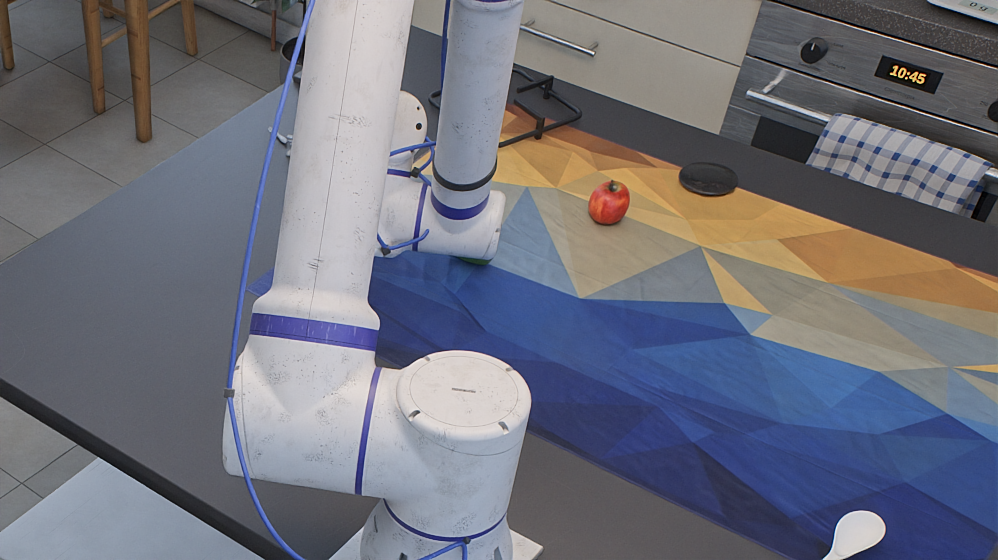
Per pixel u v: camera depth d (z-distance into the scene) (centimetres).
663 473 188.3
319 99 154.5
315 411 156.5
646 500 184.9
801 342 207.2
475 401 154.4
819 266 219.9
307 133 155.7
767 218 229.1
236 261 222.8
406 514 163.1
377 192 157.3
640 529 181.2
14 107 405.5
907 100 254.5
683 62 280.9
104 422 196.1
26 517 259.3
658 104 289.4
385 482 158.3
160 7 404.8
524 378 202.3
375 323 159.4
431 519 161.1
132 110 404.8
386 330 210.3
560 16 293.9
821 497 185.0
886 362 203.8
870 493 185.4
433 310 213.6
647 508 183.9
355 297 158.2
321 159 154.8
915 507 183.6
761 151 242.9
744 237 225.6
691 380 201.6
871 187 234.6
